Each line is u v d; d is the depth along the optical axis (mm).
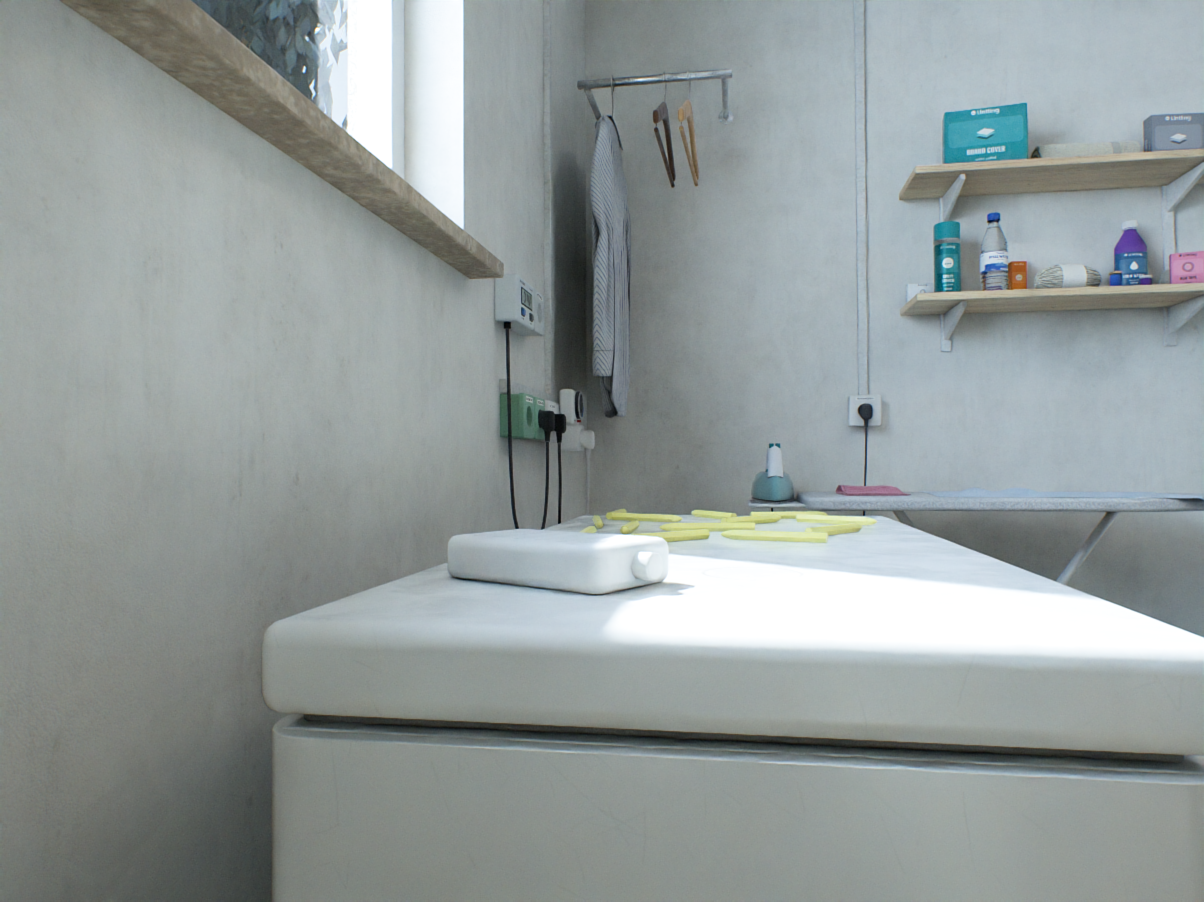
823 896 428
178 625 658
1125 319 2203
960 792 419
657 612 506
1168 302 2110
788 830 432
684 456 2384
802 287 2338
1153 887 404
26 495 519
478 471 1418
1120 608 511
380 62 1323
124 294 603
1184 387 2178
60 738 543
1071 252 2227
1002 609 510
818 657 432
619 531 1099
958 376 2268
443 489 1249
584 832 449
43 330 532
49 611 535
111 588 588
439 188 1357
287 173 823
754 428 2353
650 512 2397
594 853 448
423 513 1170
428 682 464
